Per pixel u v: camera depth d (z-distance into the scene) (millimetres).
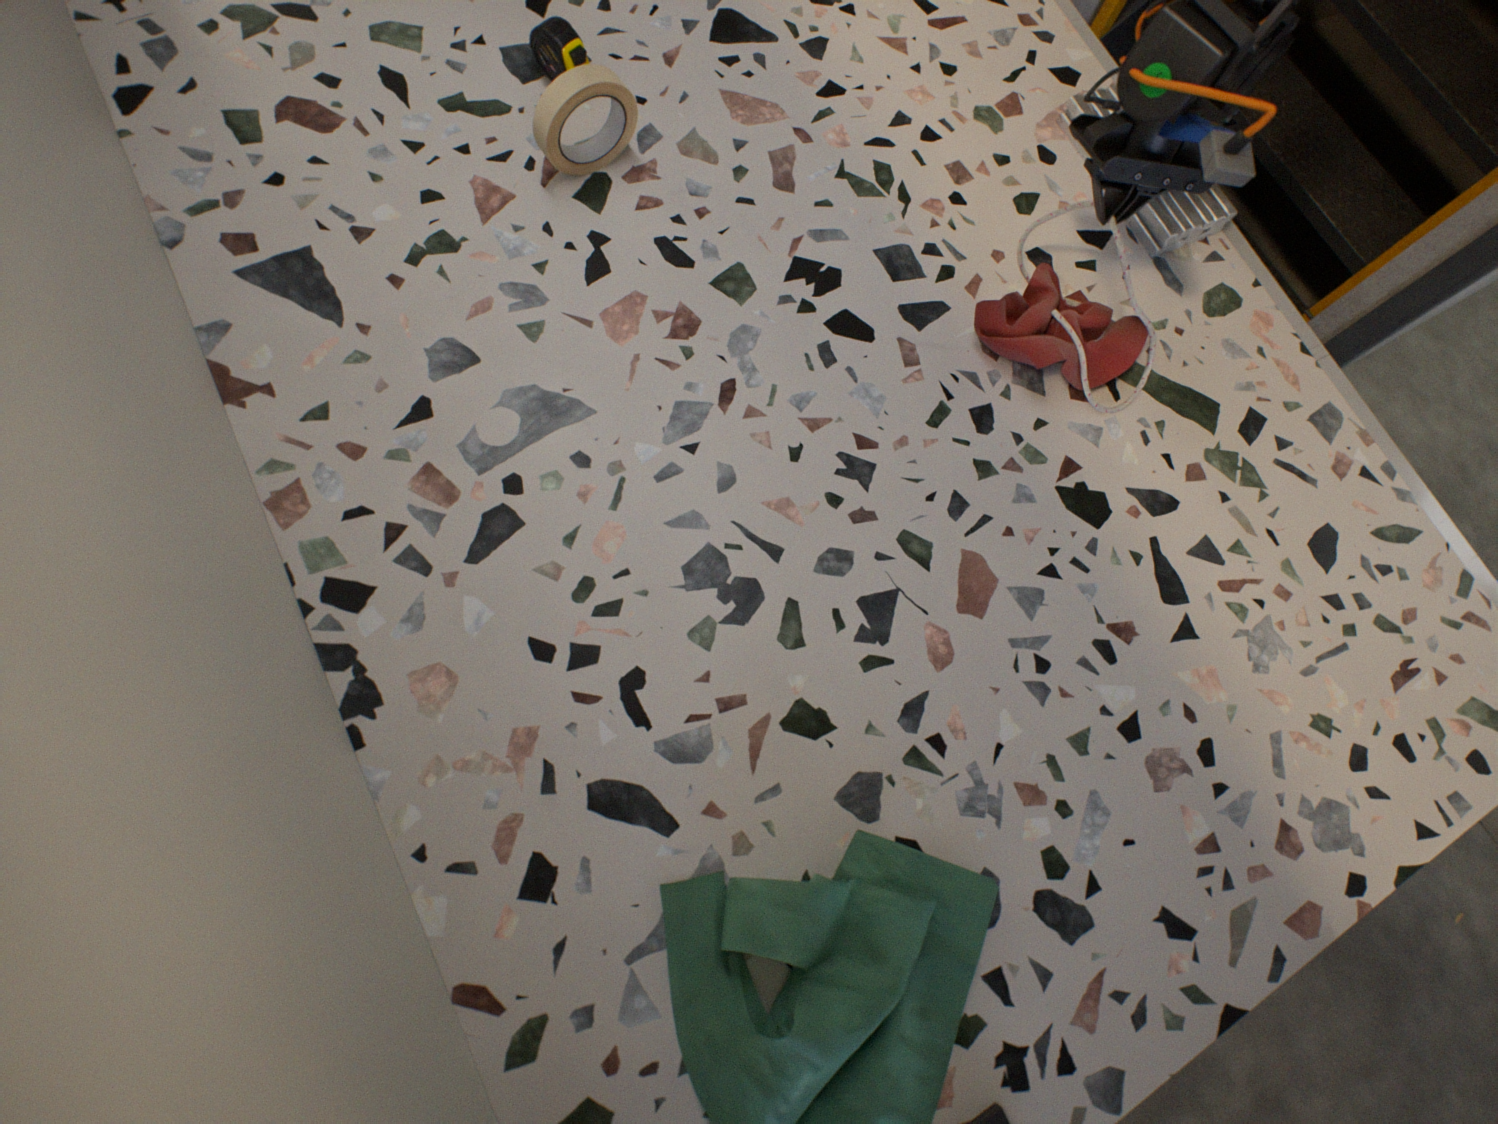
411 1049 474
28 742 275
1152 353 864
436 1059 506
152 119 766
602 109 878
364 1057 412
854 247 884
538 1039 587
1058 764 737
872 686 726
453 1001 584
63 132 603
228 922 344
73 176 579
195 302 716
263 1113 311
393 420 717
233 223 748
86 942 260
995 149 978
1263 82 1961
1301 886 746
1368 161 1942
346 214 774
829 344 836
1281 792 773
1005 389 862
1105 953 689
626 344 789
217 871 354
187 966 304
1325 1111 1547
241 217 751
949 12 1044
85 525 375
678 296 818
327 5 849
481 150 829
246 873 377
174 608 427
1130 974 688
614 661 687
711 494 755
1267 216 2353
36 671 295
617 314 798
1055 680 764
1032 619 780
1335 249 1863
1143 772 751
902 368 844
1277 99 1950
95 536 380
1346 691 825
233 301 723
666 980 616
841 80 964
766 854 661
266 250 745
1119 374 850
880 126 952
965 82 1007
